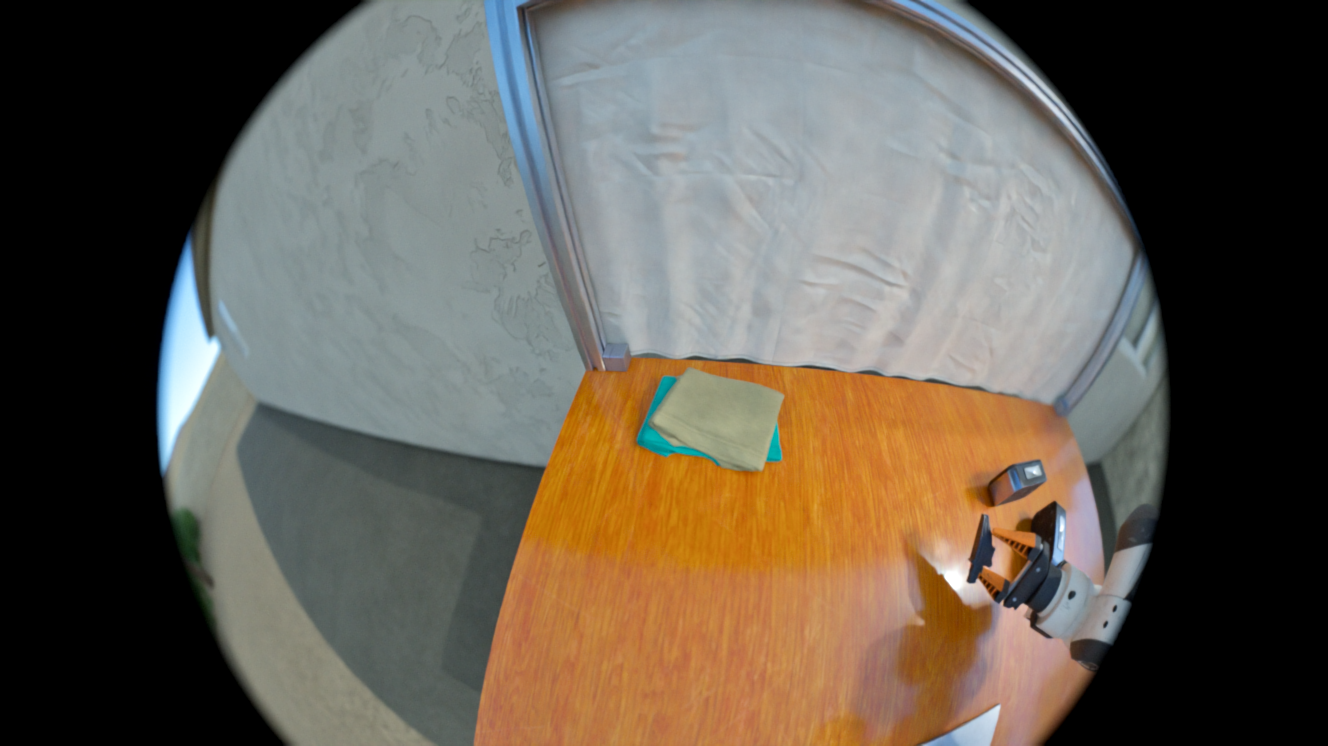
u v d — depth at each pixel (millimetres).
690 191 325
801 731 188
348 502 1268
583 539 366
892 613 254
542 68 192
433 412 1126
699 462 421
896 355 445
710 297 448
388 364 888
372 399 1154
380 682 620
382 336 763
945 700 146
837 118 201
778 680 236
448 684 715
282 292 555
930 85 109
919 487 348
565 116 250
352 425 1586
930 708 149
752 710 218
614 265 424
